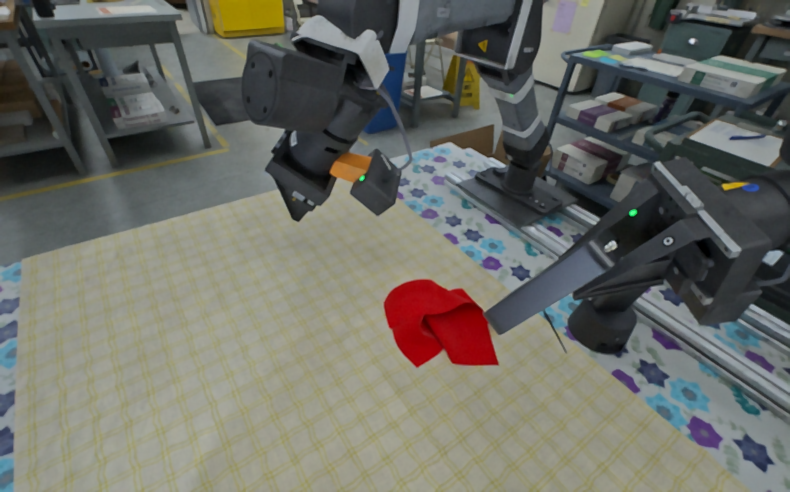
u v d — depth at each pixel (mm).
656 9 3761
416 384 495
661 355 552
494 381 505
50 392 462
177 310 568
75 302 569
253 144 2852
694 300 339
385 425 452
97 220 2056
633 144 1954
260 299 593
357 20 319
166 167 2526
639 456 440
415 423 456
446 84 3740
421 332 536
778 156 1071
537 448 441
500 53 486
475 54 516
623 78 3873
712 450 451
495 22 444
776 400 482
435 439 443
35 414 441
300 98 308
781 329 562
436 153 1020
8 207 2104
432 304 570
